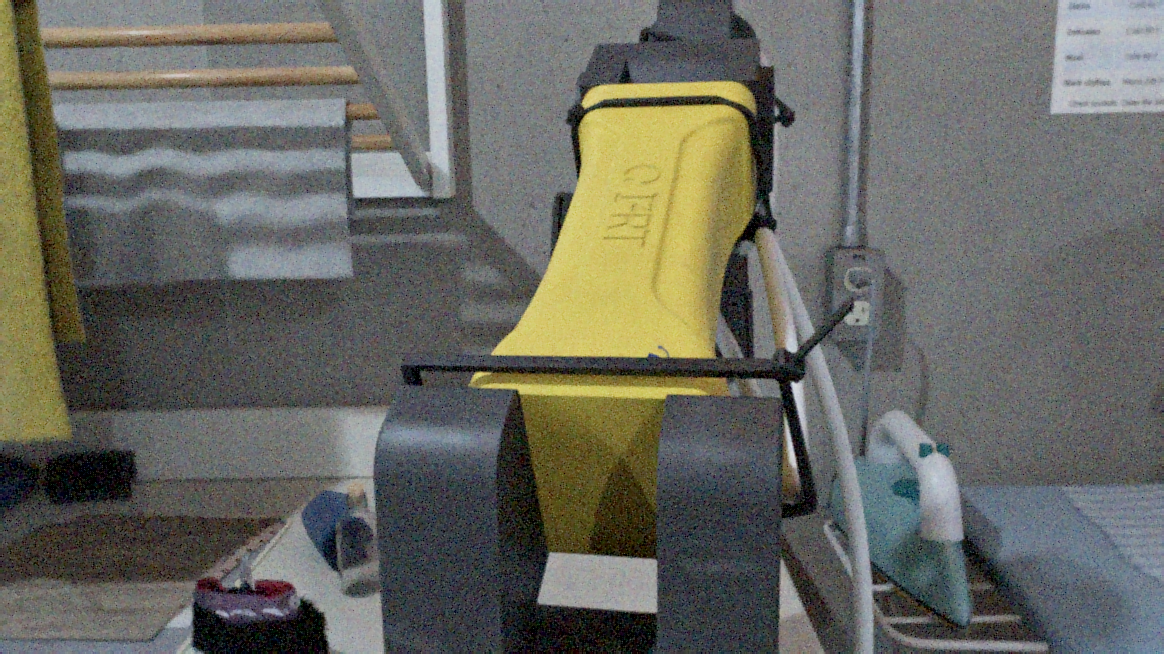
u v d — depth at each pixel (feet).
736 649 0.697
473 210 3.835
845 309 0.687
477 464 0.713
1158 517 3.439
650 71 1.272
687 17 1.547
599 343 0.809
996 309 3.898
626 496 0.817
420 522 0.727
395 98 3.061
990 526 3.398
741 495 0.676
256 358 3.956
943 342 3.926
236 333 3.936
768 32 3.699
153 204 3.132
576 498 0.829
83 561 3.201
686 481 0.683
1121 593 2.902
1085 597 2.883
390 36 3.711
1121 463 4.019
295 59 3.729
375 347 3.944
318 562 3.213
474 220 3.843
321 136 3.115
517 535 0.770
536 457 0.808
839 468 1.246
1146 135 3.764
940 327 3.914
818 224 3.838
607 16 3.692
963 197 3.814
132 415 3.932
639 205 0.985
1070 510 3.523
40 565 3.178
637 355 0.792
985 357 3.936
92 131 3.110
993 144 3.774
